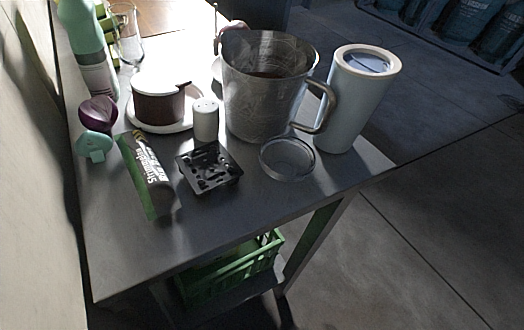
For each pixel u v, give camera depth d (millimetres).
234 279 855
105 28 605
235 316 1053
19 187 270
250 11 2280
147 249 377
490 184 1450
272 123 462
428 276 1143
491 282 1125
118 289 343
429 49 2416
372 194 1417
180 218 408
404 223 1306
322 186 444
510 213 1335
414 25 2699
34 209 288
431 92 1996
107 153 497
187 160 439
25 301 214
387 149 1626
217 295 882
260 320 1043
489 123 1768
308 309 1066
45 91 516
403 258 1195
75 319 297
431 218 1322
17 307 201
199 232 393
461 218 1320
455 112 1844
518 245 1227
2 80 321
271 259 897
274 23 1933
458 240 1246
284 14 1796
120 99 604
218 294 879
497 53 2175
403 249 1221
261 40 504
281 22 1847
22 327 198
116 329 447
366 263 1182
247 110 448
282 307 1072
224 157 446
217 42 746
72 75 669
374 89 375
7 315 186
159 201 393
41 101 463
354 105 400
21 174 285
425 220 1315
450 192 1420
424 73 2164
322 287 1119
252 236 406
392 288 1114
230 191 439
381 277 1143
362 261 1188
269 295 1101
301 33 2649
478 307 1064
